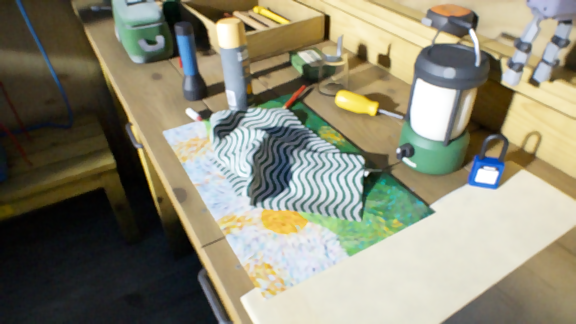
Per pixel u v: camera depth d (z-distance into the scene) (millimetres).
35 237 1760
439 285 500
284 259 531
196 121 805
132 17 968
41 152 1511
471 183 634
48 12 1487
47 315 1467
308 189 623
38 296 1529
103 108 1776
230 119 758
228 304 498
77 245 1720
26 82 1571
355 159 661
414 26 724
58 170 1425
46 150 1520
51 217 1852
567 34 481
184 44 800
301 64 941
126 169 1992
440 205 607
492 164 605
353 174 631
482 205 606
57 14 1505
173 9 1190
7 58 1499
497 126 744
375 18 805
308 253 538
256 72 971
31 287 1561
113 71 989
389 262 528
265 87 911
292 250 542
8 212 1374
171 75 966
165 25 991
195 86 849
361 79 933
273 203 610
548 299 462
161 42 973
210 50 1078
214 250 550
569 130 632
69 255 1679
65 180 1404
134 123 826
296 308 479
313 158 678
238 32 745
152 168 1362
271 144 688
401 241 555
